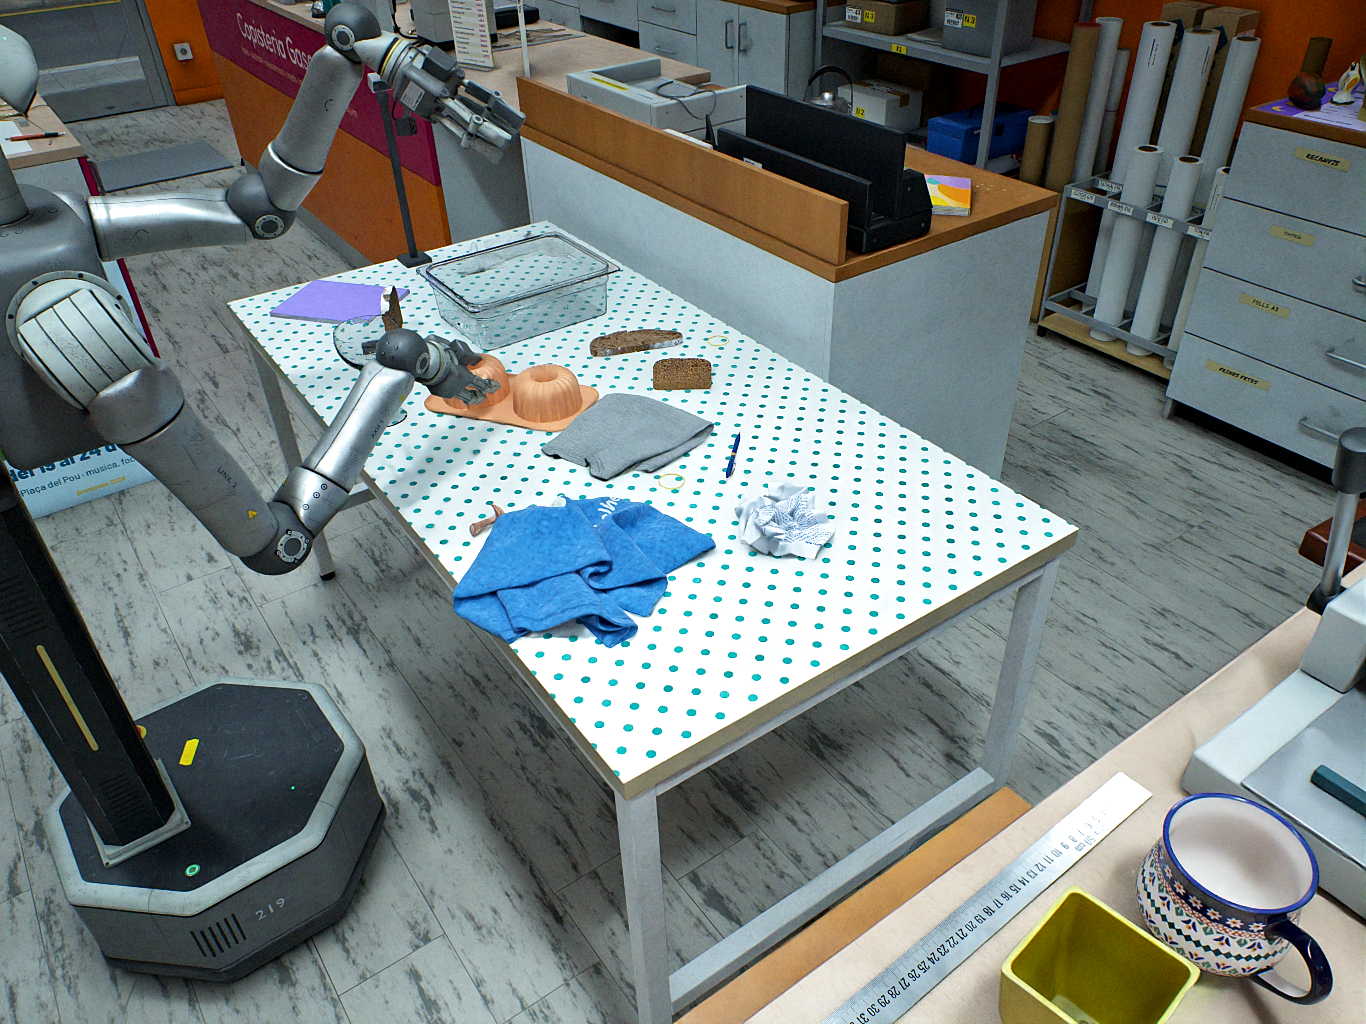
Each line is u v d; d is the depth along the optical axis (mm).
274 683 1934
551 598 1320
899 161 1757
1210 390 2925
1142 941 642
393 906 1839
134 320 2803
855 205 1782
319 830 1669
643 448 1623
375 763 2105
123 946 1647
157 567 2647
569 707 1209
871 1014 692
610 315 2065
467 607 1352
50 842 1667
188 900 1566
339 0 3449
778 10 3809
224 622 2468
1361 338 2541
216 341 3696
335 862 1723
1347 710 830
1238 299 2761
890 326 1941
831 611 1333
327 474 1364
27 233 1164
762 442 1667
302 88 1431
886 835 1675
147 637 2432
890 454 1628
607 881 1869
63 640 1408
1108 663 2280
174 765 1778
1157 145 3142
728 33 4085
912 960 722
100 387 1103
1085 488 2821
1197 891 661
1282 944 669
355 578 2590
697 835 1944
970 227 1940
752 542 1425
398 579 2582
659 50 4441
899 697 2214
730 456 1623
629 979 1717
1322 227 2521
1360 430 723
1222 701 913
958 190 2029
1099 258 3439
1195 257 3028
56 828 1679
